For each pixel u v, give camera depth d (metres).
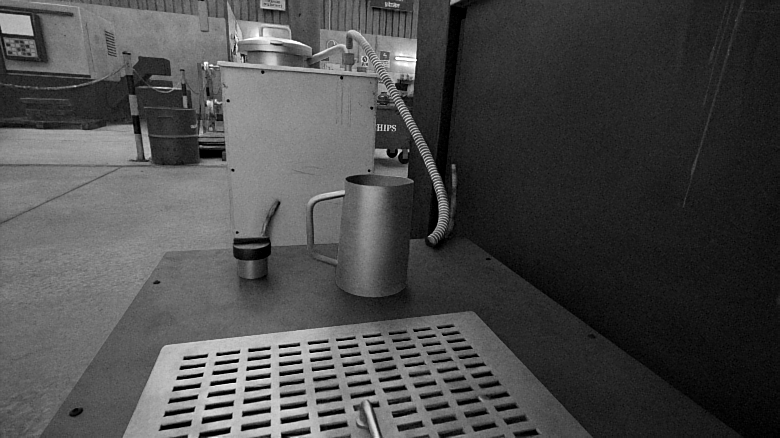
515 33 0.781
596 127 0.593
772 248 0.388
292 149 1.276
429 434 0.338
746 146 0.406
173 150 3.443
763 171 0.393
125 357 0.417
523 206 0.775
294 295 0.569
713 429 0.364
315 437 0.328
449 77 1.057
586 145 0.614
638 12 0.519
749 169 0.404
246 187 1.272
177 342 0.447
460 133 1.024
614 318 0.573
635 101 0.528
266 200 1.303
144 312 0.504
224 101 1.176
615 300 0.571
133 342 0.443
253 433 0.329
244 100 1.191
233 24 7.080
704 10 0.441
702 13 0.443
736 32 0.411
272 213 1.302
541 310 0.565
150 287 0.569
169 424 0.335
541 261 0.728
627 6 0.535
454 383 0.401
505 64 0.818
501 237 0.854
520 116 0.774
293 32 3.322
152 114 3.336
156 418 0.338
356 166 1.355
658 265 0.504
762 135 0.392
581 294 0.634
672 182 0.483
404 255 0.592
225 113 1.187
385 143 4.107
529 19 0.737
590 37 0.599
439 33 1.061
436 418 0.357
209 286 0.581
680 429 0.362
